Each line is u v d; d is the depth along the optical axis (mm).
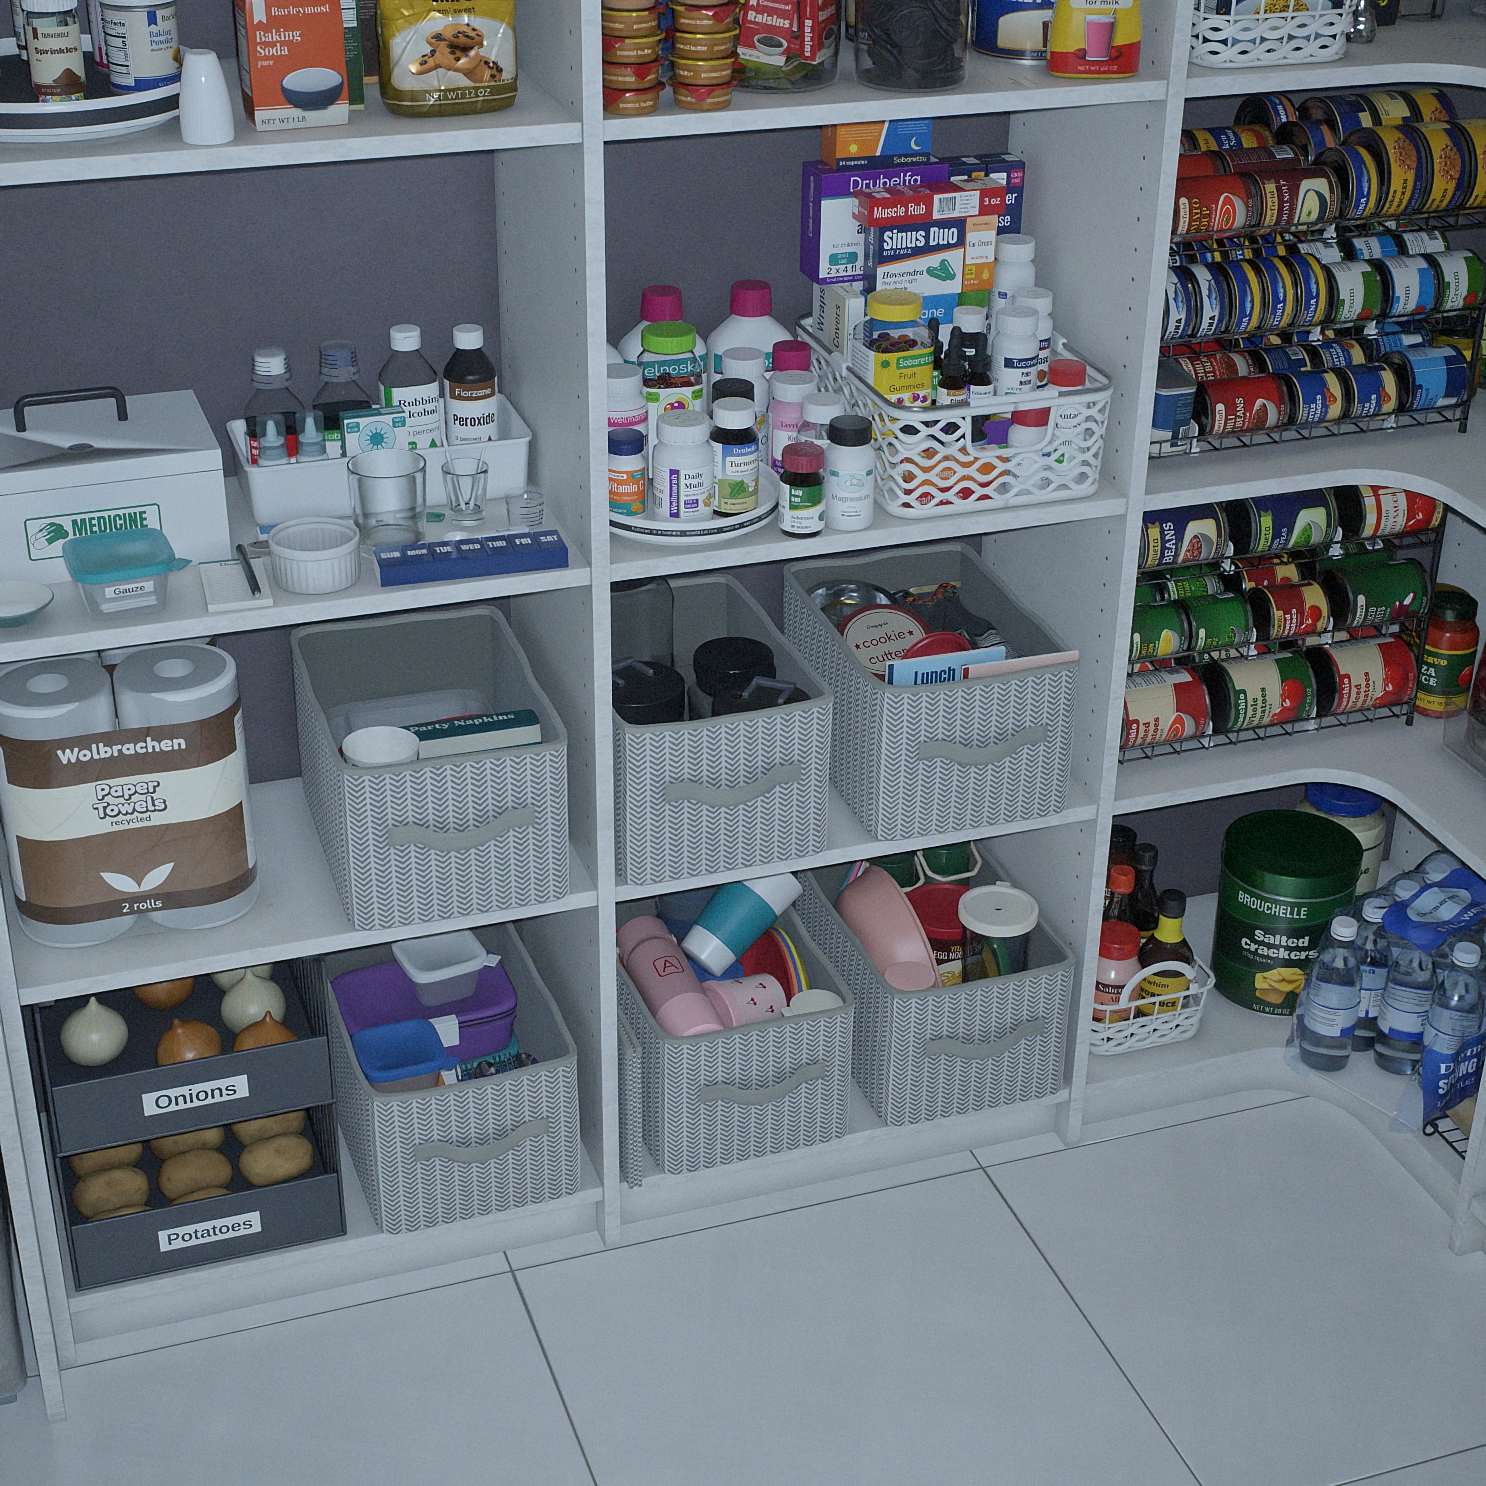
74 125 2058
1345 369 2686
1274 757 2865
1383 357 2739
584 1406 2585
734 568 2860
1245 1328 2708
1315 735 2916
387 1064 2695
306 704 2579
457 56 2166
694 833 2573
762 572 2875
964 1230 2851
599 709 2470
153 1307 2672
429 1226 2698
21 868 2427
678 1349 2665
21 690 2368
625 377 2443
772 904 2897
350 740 2474
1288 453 2698
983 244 2613
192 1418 2561
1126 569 2614
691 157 2604
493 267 2585
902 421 2458
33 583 2295
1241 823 3108
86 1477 2485
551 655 2620
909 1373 2637
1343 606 2826
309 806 2712
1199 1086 3072
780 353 2581
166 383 2523
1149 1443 2548
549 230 2352
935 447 2474
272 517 2467
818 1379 2627
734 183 2634
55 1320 2593
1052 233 2652
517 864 2514
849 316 2588
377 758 2501
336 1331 2683
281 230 2489
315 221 2497
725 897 2894
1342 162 2555
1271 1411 2593
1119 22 2334
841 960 2930
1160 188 2411
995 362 2585
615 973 2632
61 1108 2487
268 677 2719
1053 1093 2934
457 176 2526
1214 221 2507
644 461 2435
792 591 2823
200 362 2525
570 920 2727
